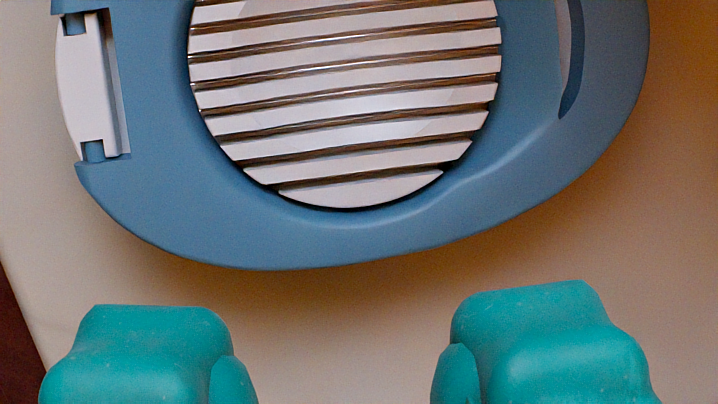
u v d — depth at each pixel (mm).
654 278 282
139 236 233
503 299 101
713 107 274
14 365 557
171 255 271
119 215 232
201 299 274
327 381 281
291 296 275
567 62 243
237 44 229
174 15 224
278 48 239
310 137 235
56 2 222
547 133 235
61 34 225
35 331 273
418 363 282
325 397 282
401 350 281
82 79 227
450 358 102
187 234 234
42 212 266
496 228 276
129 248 270
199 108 231
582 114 235
